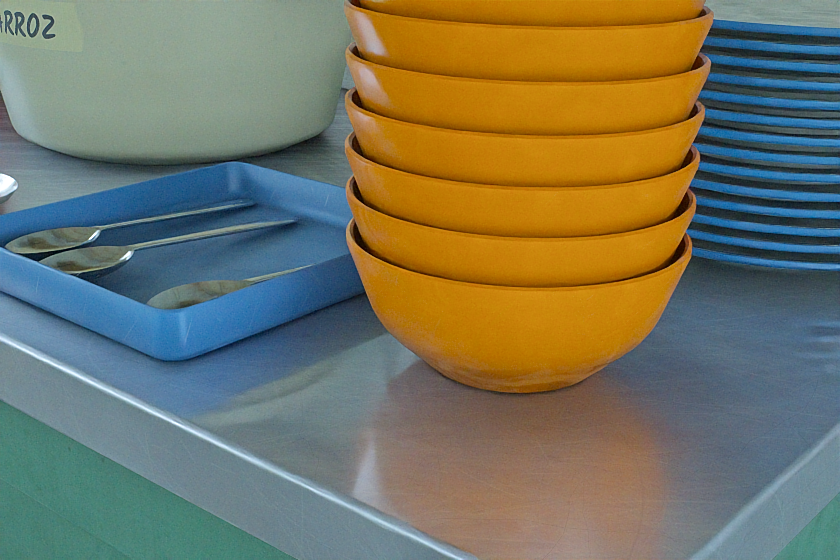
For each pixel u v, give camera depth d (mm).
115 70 847
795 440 494
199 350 560
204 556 539
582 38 439
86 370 548
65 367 553
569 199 461
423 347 512
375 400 524
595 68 449
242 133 895
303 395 527
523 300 474
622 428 502
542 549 413
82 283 580
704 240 729
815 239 701
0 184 800
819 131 680
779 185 700
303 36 896
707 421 510
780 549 480
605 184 470
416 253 488
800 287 673
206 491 500
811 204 700
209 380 540
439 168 470
